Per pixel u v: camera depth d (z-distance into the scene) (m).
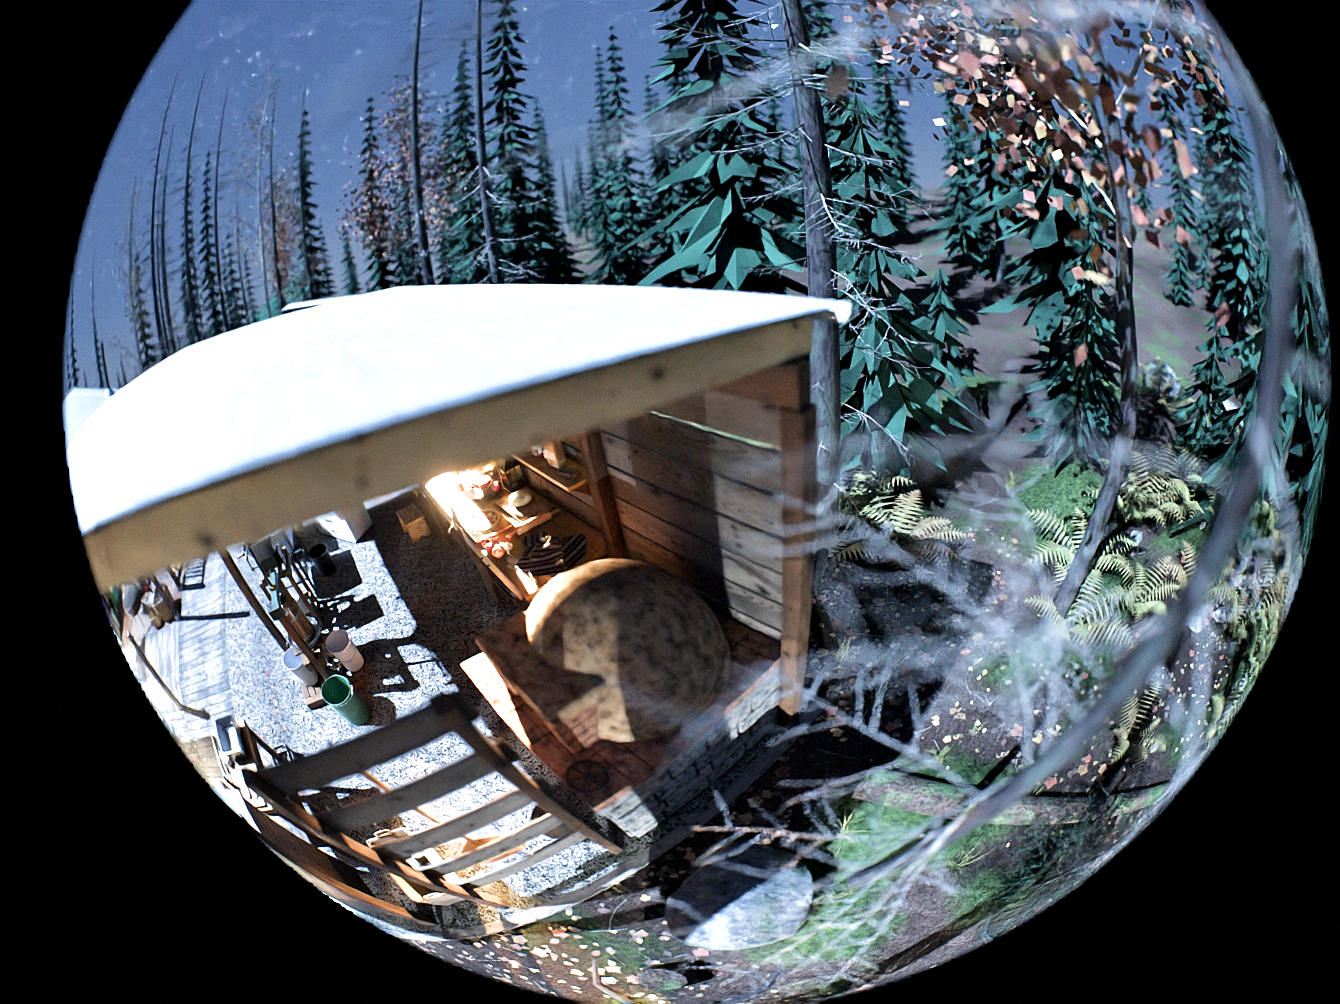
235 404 0.647
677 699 1.591
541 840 1.389
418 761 1.754
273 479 0.490
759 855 1.178
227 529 0.409
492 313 1.539
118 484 0.207
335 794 1.164
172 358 1.951
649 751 1.491
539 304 1.671
